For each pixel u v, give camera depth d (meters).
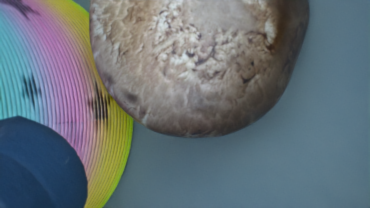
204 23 0.174
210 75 0.174
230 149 0.207
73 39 0.203
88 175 0.203
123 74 0.179
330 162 0.196
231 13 0.175
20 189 0.098
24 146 0.104
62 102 0.189
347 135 0.195
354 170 0.194
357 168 0.194
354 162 0.194
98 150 0.203
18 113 0.175
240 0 0.176
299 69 0.199
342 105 0.195
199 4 0.174
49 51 0.191
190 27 0.174
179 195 0.213
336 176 0.196
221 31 0.174
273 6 0.178
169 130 0.182
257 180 0.204
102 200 0.217
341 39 0.195
